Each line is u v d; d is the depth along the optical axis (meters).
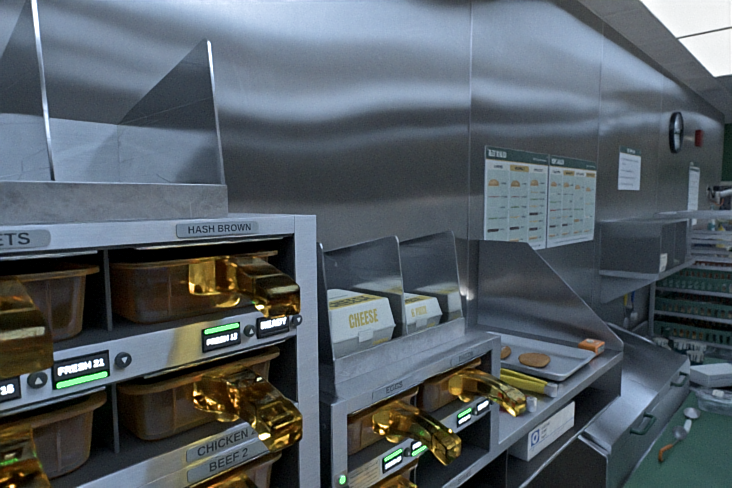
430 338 0.745
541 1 1.944
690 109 4.029
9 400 0.322
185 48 0.904
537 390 1.100
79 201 0.385
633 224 2.507
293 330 0.494
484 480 0.980
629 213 2.979
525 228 1.957
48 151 0.373
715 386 2.374
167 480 0.407
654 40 2.779
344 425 0.557
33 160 0.403
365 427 0.681
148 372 0.390
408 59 1.371
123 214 0.409
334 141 1.187
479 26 1.626
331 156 1.183
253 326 0.454
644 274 2.489
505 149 1.797
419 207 1.450
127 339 0.376
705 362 2.765
